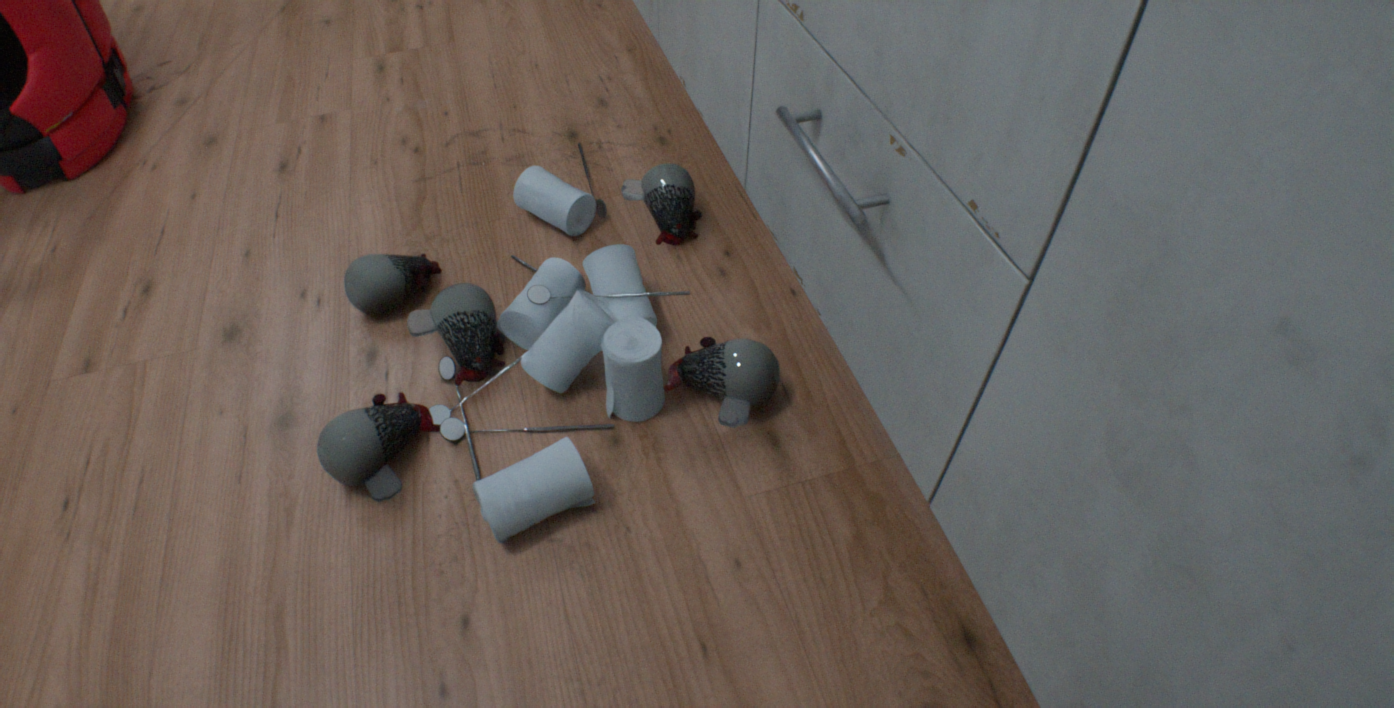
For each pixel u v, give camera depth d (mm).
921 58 528
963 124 497
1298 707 306
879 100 597
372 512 765
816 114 704
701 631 669
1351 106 249
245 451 821
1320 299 277
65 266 1050
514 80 1343
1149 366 379
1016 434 509
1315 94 263
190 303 986
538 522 735
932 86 523
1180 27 318
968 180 505
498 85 1333
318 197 1132
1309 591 298
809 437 806
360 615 689
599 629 674
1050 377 462
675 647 660
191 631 678
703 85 1050
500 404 853
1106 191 386
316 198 1131
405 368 895
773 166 854
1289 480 304
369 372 893
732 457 793
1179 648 385
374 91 1338
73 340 946
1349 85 248
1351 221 258
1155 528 392
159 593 705
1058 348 449
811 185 762
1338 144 258
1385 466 257
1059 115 408
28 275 1040
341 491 783
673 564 715
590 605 690
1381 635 260
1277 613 317
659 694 633
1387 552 258
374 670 653
